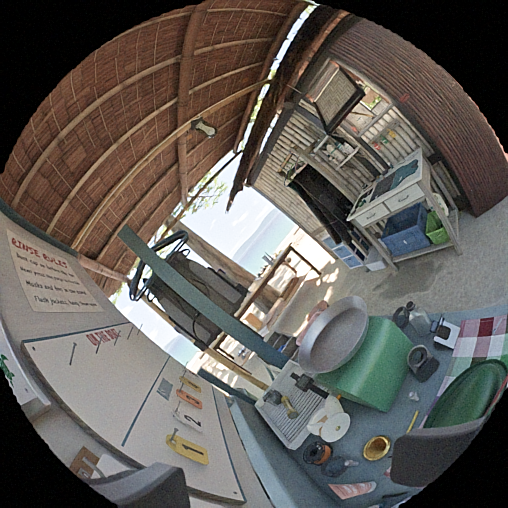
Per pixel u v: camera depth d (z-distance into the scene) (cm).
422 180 98.0
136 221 166.8
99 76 29.1
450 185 117.0
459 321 30.4
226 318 91.0
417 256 166.7
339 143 168.1
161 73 61.3
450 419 12.7
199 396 52.2
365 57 65.2
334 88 112.8
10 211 18.0
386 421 31.3
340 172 211.0
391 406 33.7
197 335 124.9
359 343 33.6
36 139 22.3
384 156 155.2
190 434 29.0
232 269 469.2
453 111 50.9
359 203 170.6
